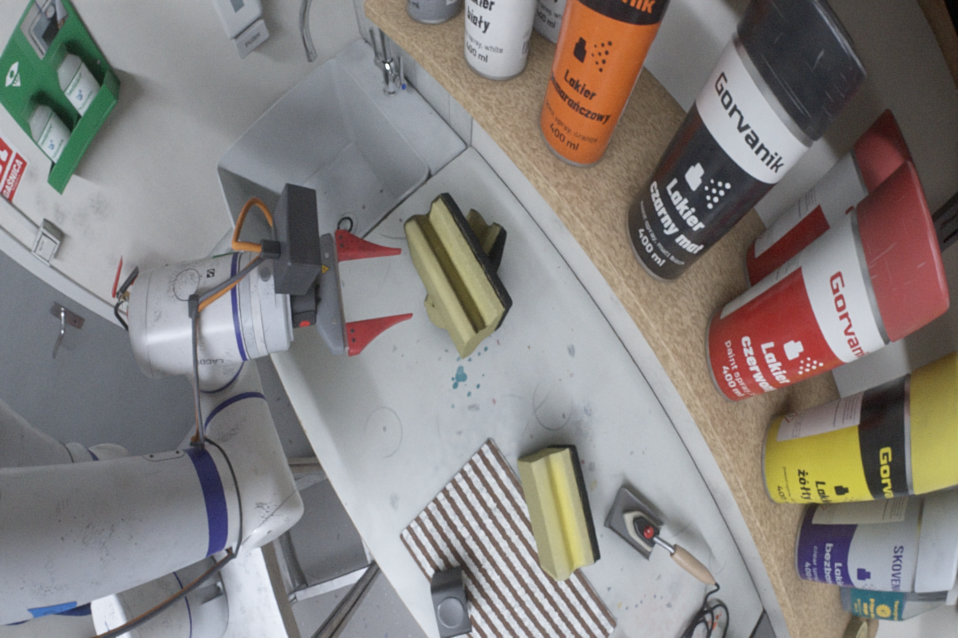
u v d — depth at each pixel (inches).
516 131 9.95
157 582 13.55
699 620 18.96
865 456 3.40
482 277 16.71
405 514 21.85
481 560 21.09
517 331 24.94
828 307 3.83
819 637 5.63
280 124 33.72
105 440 33.07
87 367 25.09
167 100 20.55
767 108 3.51
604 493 22.33
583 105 7.74
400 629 48.87
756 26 3.02
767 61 3.07
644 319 8.78
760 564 18.67
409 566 21.02
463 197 27.46
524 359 24.47
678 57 10.00
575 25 6.29
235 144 30.37
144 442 43.15
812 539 6.07
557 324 25.13
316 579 50.18
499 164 27.55
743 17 3.36
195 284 9.96
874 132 2.67
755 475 7.56
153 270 9.45
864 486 3.36
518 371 24.27
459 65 10.66
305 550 51.29
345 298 25.25
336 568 50.90
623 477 22.58
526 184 25.85
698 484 22.34
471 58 10.20
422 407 23.55
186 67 20.31
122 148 18.51
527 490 20.82
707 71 9.18
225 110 27.36
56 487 3.70
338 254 14.97
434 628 20.02
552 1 9.78
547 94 8.80
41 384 17.12
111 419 33.02
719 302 8.84
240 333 11.10
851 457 3.91
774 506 7.28
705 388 8.19
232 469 11.16
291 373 23.81
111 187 19.33
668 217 7.16
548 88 8.65
